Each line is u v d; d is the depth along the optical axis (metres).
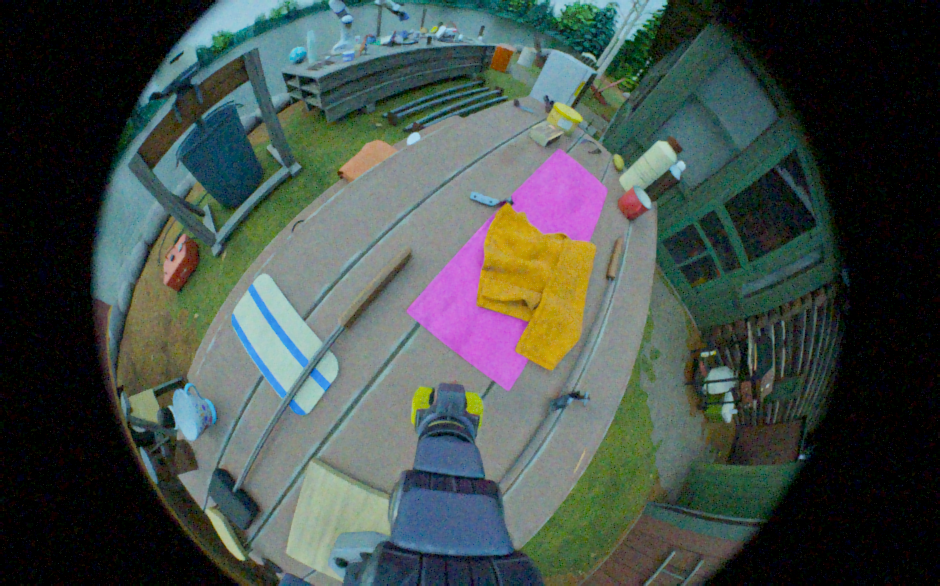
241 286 0.476
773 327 0.727
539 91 1.662
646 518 0.746
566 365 0.348
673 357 1.420
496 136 0.500
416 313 0.313
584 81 1.302
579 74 1.268
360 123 1.365
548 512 0.246
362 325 0.292
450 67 1.638
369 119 1.400
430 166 0.411
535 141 0.540
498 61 2.264
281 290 0.270
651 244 0.545
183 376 0.450
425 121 1.484
